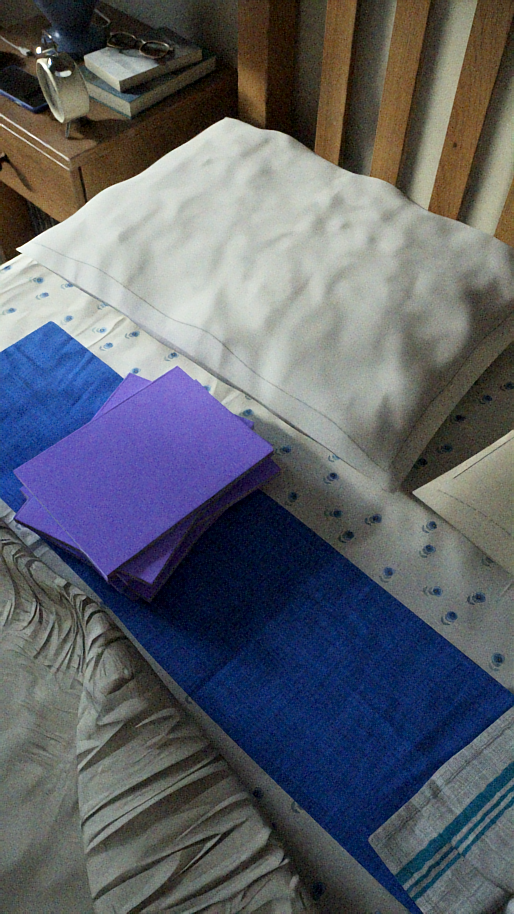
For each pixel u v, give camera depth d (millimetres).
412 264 908
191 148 1094
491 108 1041
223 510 813
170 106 1309
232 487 819
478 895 618
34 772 664
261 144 1078
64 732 684
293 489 865
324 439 822
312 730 705
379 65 1188
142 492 782
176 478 793
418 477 877
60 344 994
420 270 903
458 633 764
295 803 669
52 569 801
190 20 1425
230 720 709
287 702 720
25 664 720
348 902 625
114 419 839
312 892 628
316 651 749
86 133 1256
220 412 846
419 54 1057
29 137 1260
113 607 775
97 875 585
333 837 652
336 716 713
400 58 1082
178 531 765
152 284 918
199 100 1348
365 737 702
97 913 572
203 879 581
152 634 758
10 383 951
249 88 1295
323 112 1245
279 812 664
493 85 1007
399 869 636
